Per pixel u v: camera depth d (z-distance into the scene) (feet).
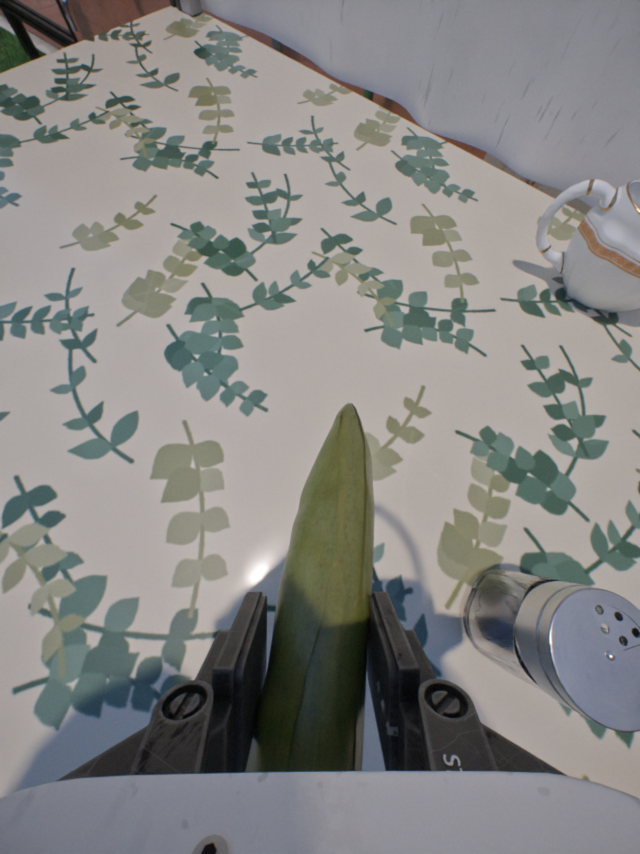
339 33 1.089
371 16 1.022
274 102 1.120
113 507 0.622
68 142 0.990
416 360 0.776
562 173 0.997
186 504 0.631
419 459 0.688
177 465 0.657
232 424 0.694
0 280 0.796
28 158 0.956
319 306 0.818
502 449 0.706
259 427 0.695
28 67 1.118
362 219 0.938
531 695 0.550
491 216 0.971
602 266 0.739
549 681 0.382
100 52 1.174
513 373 0.777
